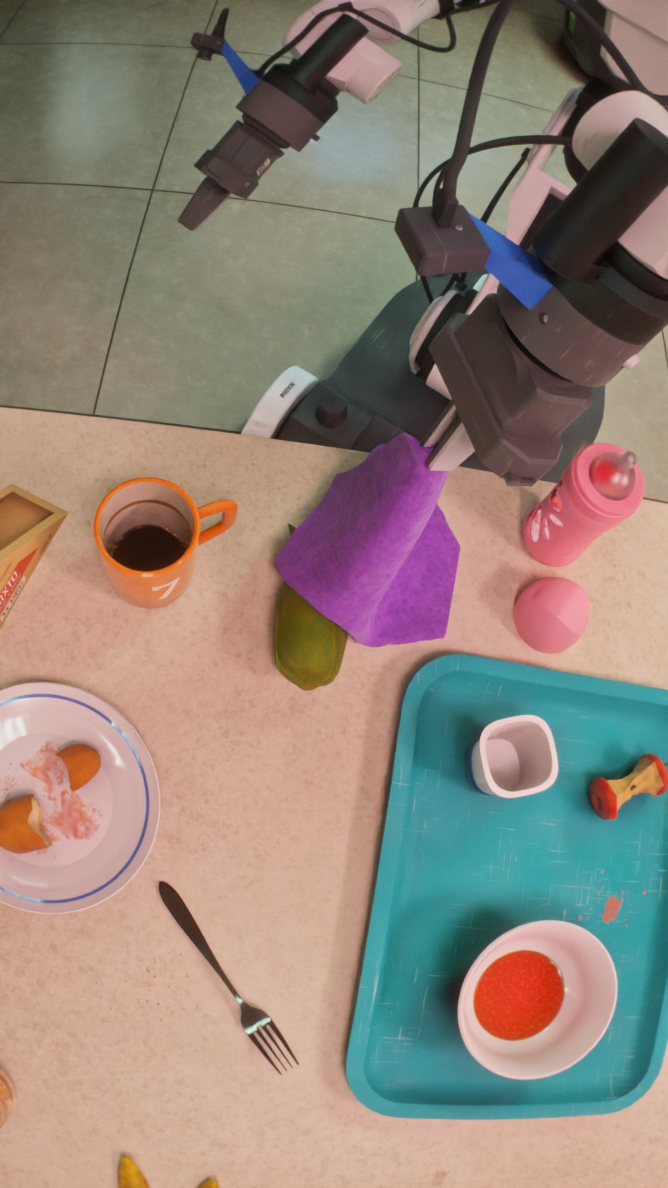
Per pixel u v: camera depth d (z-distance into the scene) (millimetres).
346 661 764
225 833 702
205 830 700
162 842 691
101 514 676
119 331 1686
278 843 705
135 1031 634
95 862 669
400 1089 638
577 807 746
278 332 1735
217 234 1801
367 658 768
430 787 734
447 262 399
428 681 746
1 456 779
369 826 720
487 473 845
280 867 699
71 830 677
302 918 687
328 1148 618
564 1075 660
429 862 713
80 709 702
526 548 825
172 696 732
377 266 1830
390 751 744
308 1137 620
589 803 748
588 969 662
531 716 699
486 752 748
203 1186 584
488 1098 638
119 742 699
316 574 698
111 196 1803
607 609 817
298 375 1490
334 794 725
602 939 708
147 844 671
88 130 1869
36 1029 620
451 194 383
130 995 644
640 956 706
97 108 1900
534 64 2214
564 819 740
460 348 542
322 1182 605
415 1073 648
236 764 722
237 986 660
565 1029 652
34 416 797
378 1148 623
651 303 432
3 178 1788
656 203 392
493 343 518
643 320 438
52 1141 585
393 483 639
